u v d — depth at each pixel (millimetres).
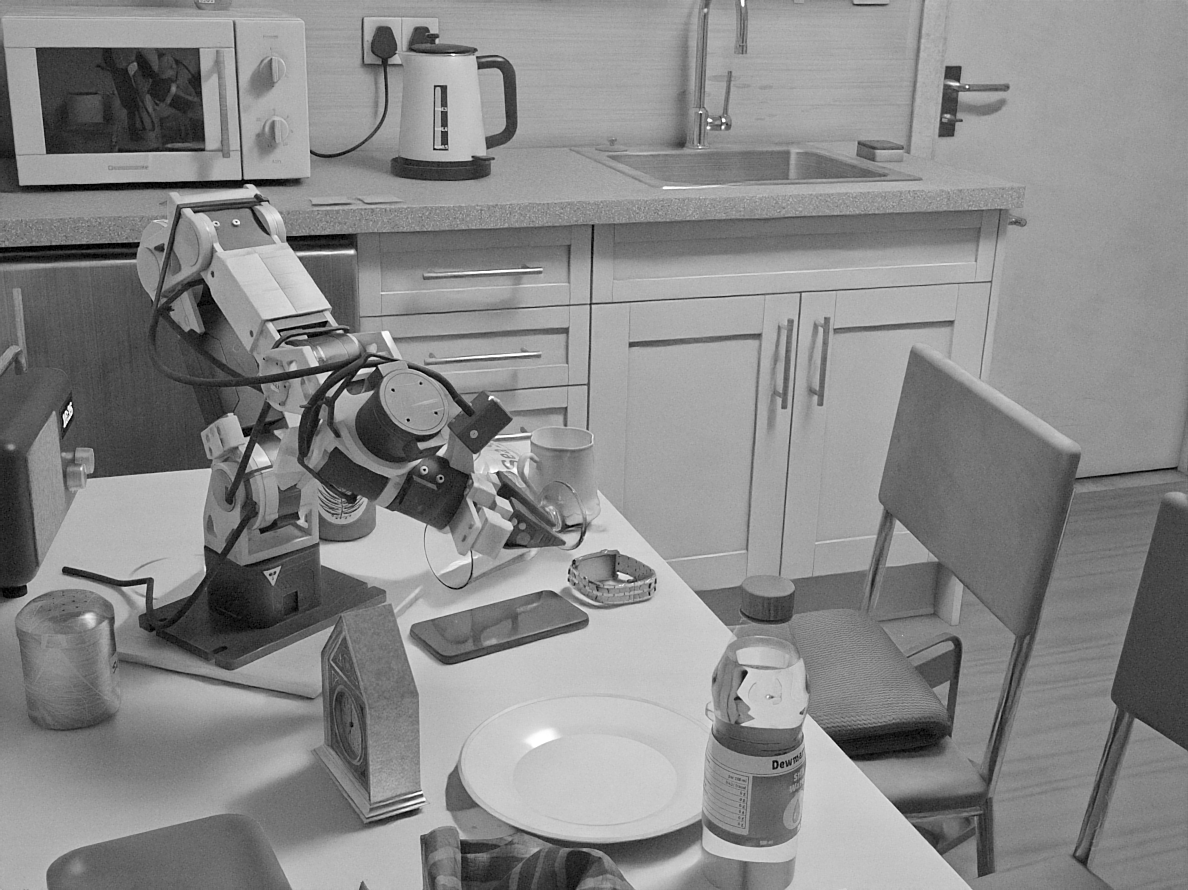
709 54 3001
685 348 2563
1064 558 3308
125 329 2188
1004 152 3396
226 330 1214
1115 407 3757
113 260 2153
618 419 2557
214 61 2306
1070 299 3597
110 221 2130
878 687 1634
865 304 2645
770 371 2626
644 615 1321
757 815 904
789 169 3008
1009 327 3565
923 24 3122
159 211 2173
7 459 1266
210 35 2291
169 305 1226
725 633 1291
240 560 1211
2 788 1030
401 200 2297
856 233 2599
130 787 1036
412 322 2374
